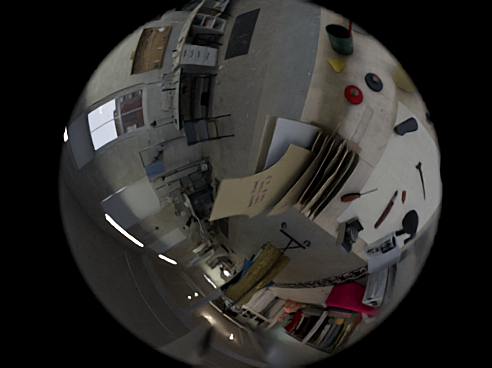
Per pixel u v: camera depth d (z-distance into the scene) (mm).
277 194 306
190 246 5380
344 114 210
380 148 163
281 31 396
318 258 1611
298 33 329
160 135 1832
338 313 663
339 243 263
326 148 264
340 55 91
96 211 806
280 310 4429
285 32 389
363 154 216
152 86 1002
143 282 1466
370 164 207
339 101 200
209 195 3557
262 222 2367
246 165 1962
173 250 4283
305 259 1881
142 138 1509
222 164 2497
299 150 223
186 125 1259
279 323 3852
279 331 2797
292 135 210
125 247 1797
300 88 836
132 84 618
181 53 672
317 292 2049
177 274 4857
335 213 357
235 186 180
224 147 2184
